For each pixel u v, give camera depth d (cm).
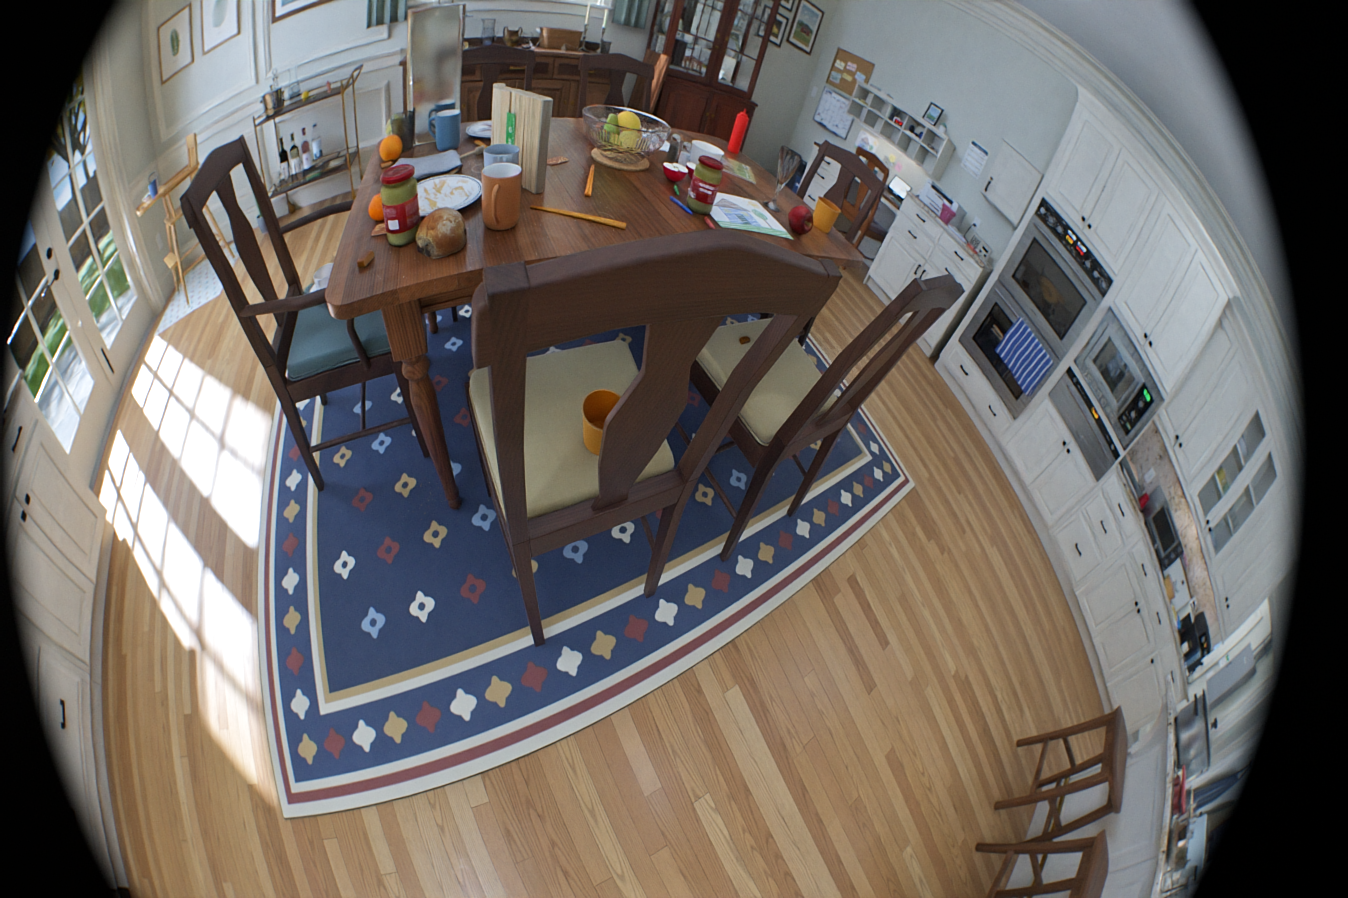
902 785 92.3
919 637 127.5
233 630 62.9
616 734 90.9
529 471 74.0
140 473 58.1
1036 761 96.2
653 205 87.1
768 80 320.3
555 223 71.3
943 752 100.0
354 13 120.2
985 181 199.2
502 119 70.9
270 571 78.4
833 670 113.8
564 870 67.3
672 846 76.4
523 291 23.8
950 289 60.8
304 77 125.0
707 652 109.0
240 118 104.5
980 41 153.0
